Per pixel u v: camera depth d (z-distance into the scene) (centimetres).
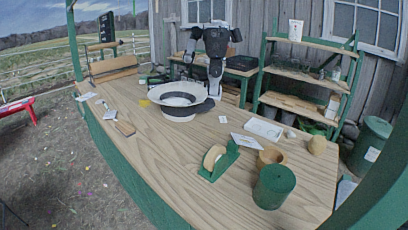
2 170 110.1
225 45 151.0
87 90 121.5
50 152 161.6
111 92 116.7
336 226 12.4
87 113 140.3
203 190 44.4
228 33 156.5
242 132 71.1
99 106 95.6
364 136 106.2
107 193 124.1
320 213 29.7
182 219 45.3
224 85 261.7
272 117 193.7
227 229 32.1
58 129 210.0
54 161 149.1
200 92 84.7
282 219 31.8
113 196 122.1
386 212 5.9
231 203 39.4
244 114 85.6
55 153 161.7
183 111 76.3
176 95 90.5
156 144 64.9
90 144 186.7
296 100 175.8
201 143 65.4
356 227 8.6
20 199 88.8
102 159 164.7
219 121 80.3
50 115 247.3
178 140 67.4
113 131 72.2
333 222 14.0
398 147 7.2
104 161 162.2
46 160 147.6
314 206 32.5
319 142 49.7
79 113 250.2
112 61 140.9
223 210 37.5
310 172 44.8
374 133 92.0
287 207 34.9
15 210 75.7
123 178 101.9
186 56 165.8
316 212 30.5
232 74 200.1
